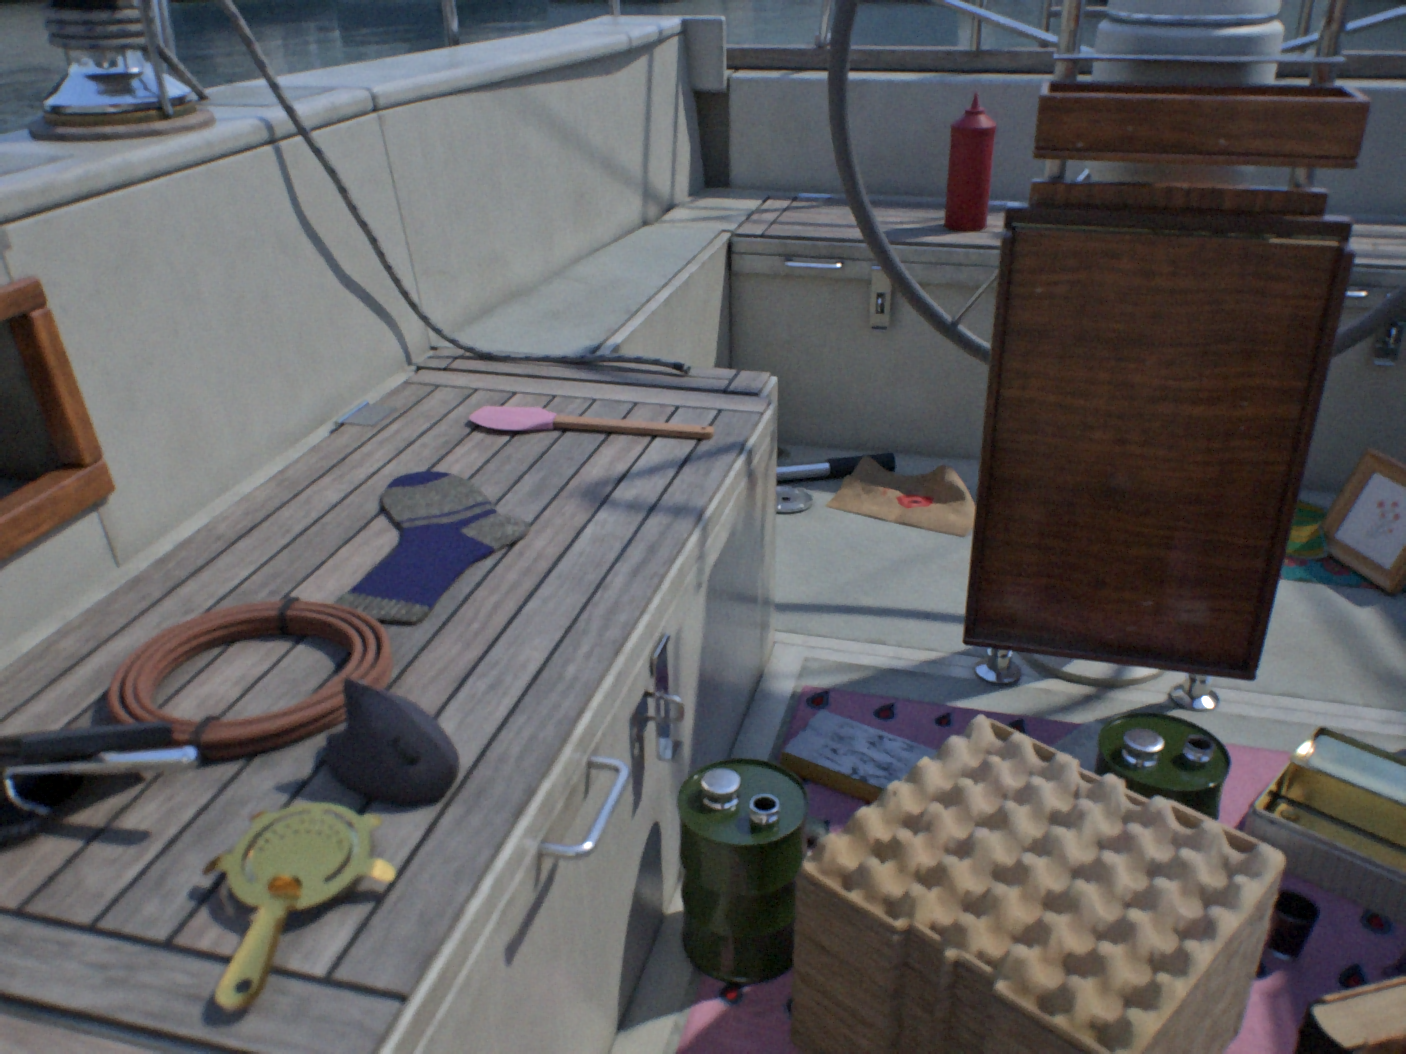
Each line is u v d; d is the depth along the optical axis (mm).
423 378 1572
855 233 2223
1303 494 2177
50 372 1053
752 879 1142
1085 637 1548
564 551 1145
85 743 792
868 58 2494
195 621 996
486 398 1504
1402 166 2255
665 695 1103
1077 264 1341
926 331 2247
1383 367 2067
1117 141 1226
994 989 919
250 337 1322
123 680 936
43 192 1052
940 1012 972
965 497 2127
